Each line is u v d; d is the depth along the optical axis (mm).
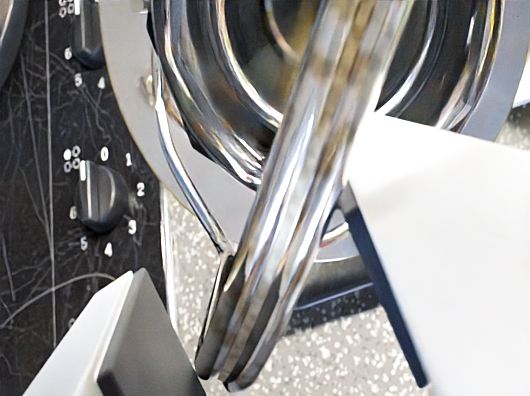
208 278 644
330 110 90
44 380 104
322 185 92
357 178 98
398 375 568
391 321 97
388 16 86
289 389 600
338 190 92
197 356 120
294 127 90
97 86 717
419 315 59
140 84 295
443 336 55
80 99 723
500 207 67
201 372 120
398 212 80
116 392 98
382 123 114
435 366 52
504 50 293
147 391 106
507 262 58
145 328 116
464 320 55
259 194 94
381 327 579
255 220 95
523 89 510
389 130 108
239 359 112
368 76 88
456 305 57
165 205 665
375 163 99
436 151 89
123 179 685
